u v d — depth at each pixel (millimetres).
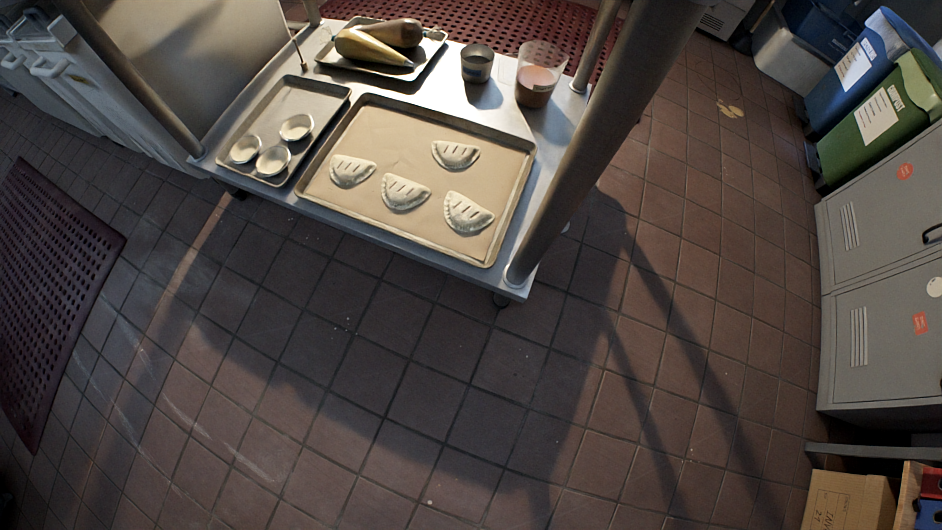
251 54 845
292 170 702
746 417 748
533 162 740
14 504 561
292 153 746
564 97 817
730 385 783
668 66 174
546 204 372
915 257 515
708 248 932
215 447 725
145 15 494
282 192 711
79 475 648
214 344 822
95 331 817
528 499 703
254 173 728
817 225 966
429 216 686
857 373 624
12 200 1001
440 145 729
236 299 869
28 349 771
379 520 682
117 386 762
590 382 801
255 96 825
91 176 1040
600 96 220
